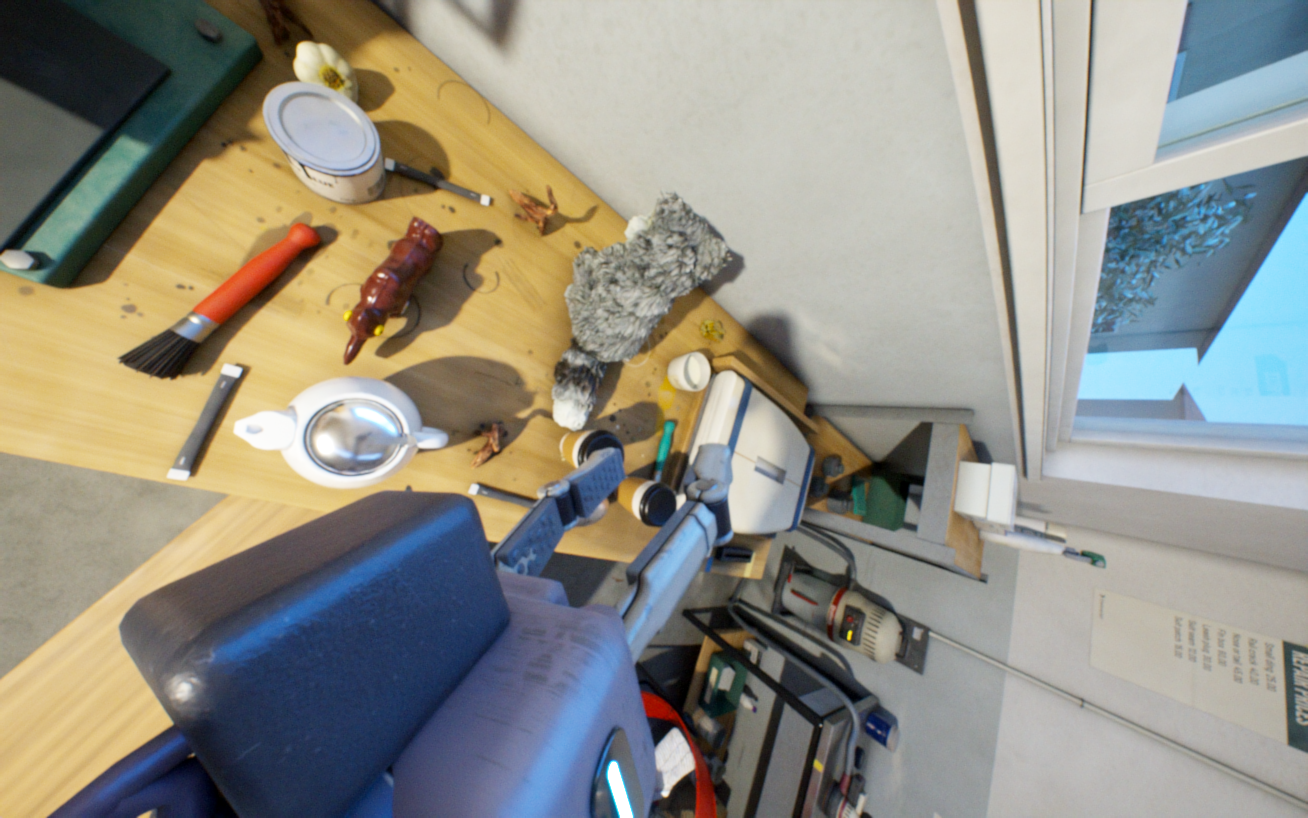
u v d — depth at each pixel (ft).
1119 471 2.516
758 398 2.002
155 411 0.811
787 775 3.906
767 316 2.107
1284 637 2.702
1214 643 2.959
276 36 0.891
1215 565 3.119
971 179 0.965
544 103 1.225
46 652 0.901
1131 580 3.497
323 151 0.867
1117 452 2.561
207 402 0.856
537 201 1.423
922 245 1.240
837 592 5.145
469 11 0.994
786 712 4.210
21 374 0.683
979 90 0.775
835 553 6.122
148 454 0.805
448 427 1.249
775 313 2.043
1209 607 3.057
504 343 1.365
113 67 0.692
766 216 1.387
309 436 0.751
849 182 1.120
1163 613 3.251
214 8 0.832
